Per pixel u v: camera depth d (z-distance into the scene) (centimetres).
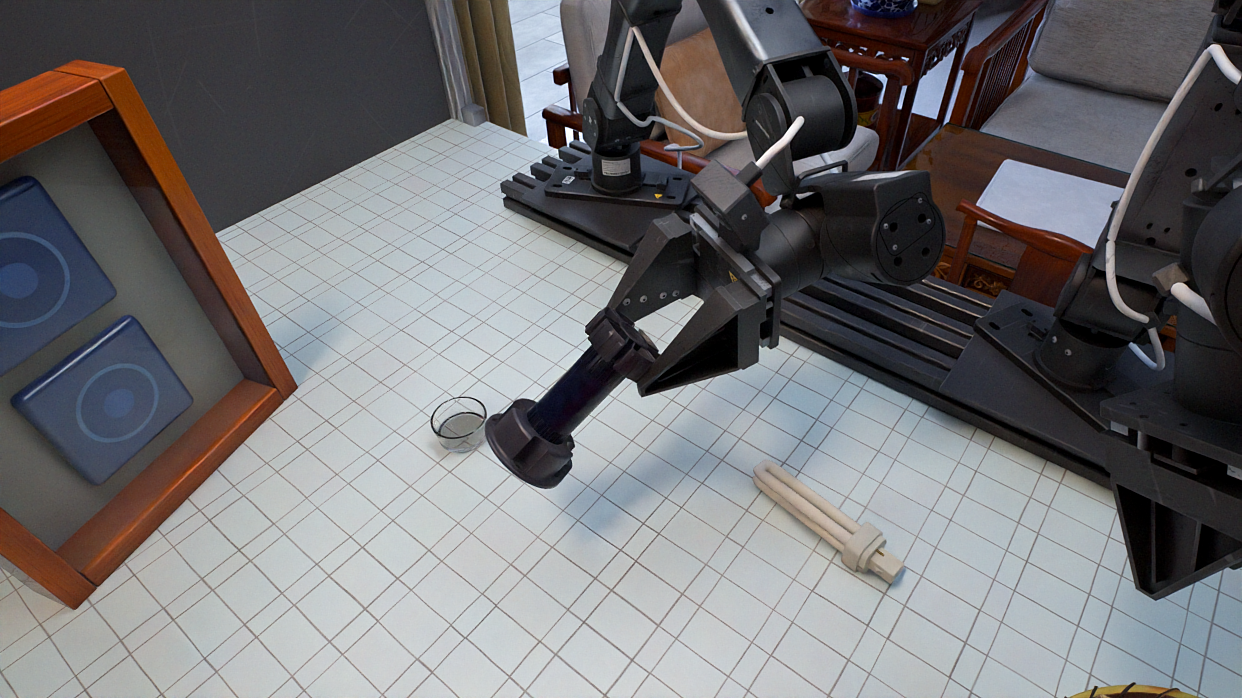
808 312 78.1
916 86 223.3
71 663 55.4
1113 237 55.0
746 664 54.7
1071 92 236.4
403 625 57.3
